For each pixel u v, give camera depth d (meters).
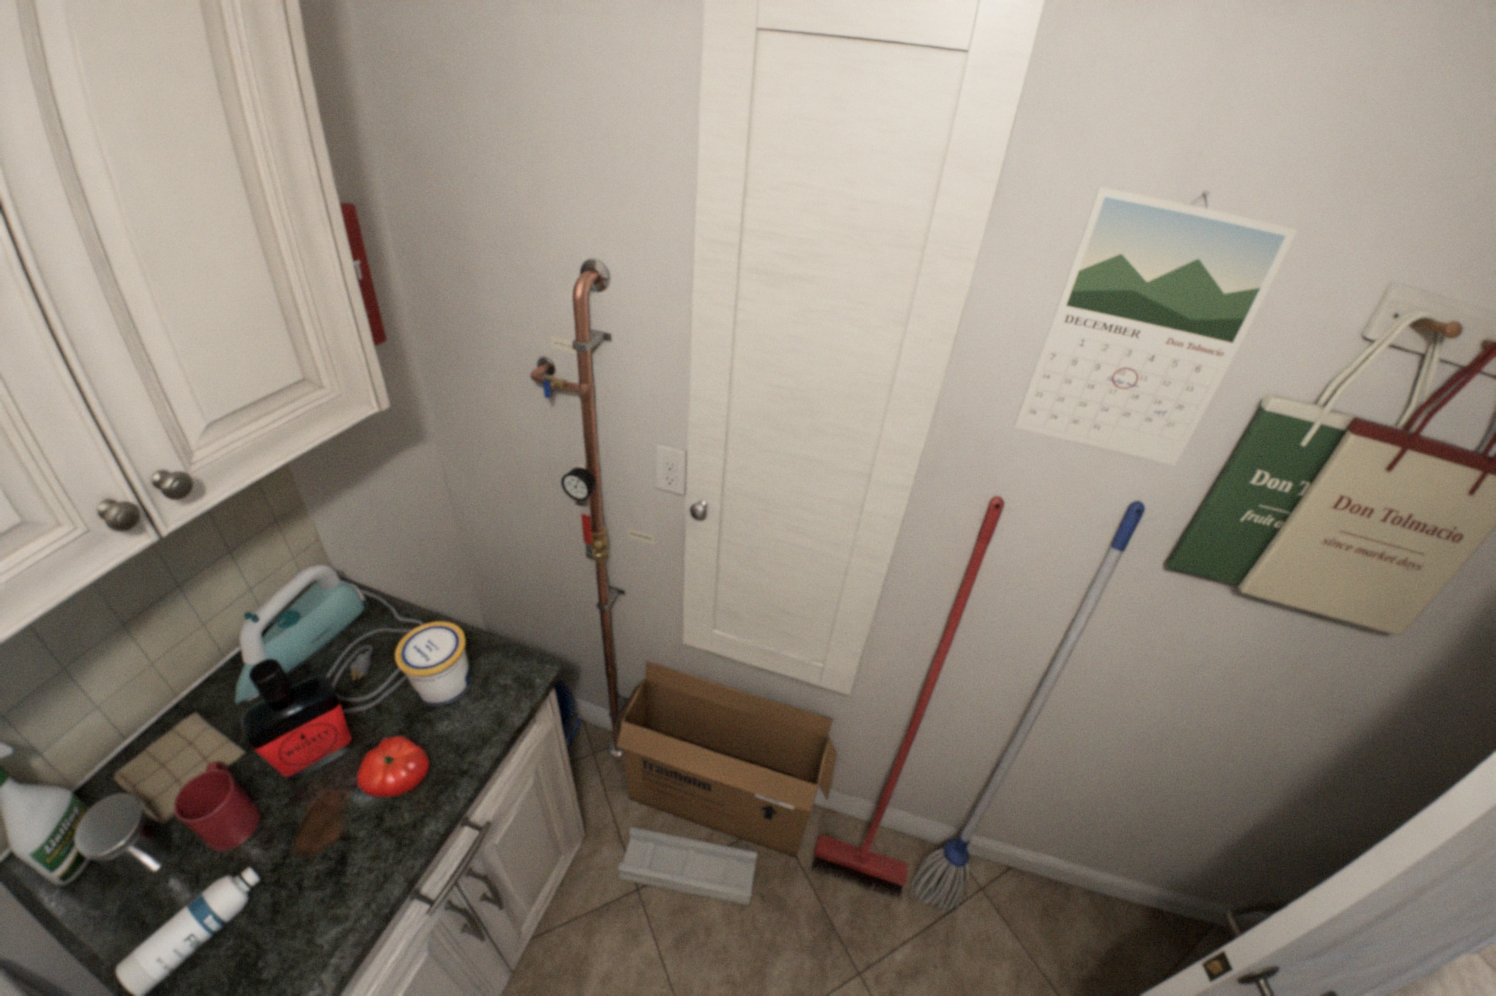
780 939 1.514
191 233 0.569
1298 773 1.226
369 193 1.117
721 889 1.542
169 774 0.849
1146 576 1.090
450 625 1.048
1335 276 0.751
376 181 1.124
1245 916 1.542
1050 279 0.877
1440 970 1.441
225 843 0.772
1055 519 1.086
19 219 0.417
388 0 0.931
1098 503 1.043
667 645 1.643
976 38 0.616
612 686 1.713
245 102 0.585
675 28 0.842
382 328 1.192
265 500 1.058
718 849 1.628
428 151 1.065
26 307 0.443
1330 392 0.800
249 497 1.025
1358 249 0.724
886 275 0.792
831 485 1.000
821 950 1.500
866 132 0.707
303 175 0.675
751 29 0.675
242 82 0.574
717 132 0.750
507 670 1.107
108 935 0.656
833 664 1.225
